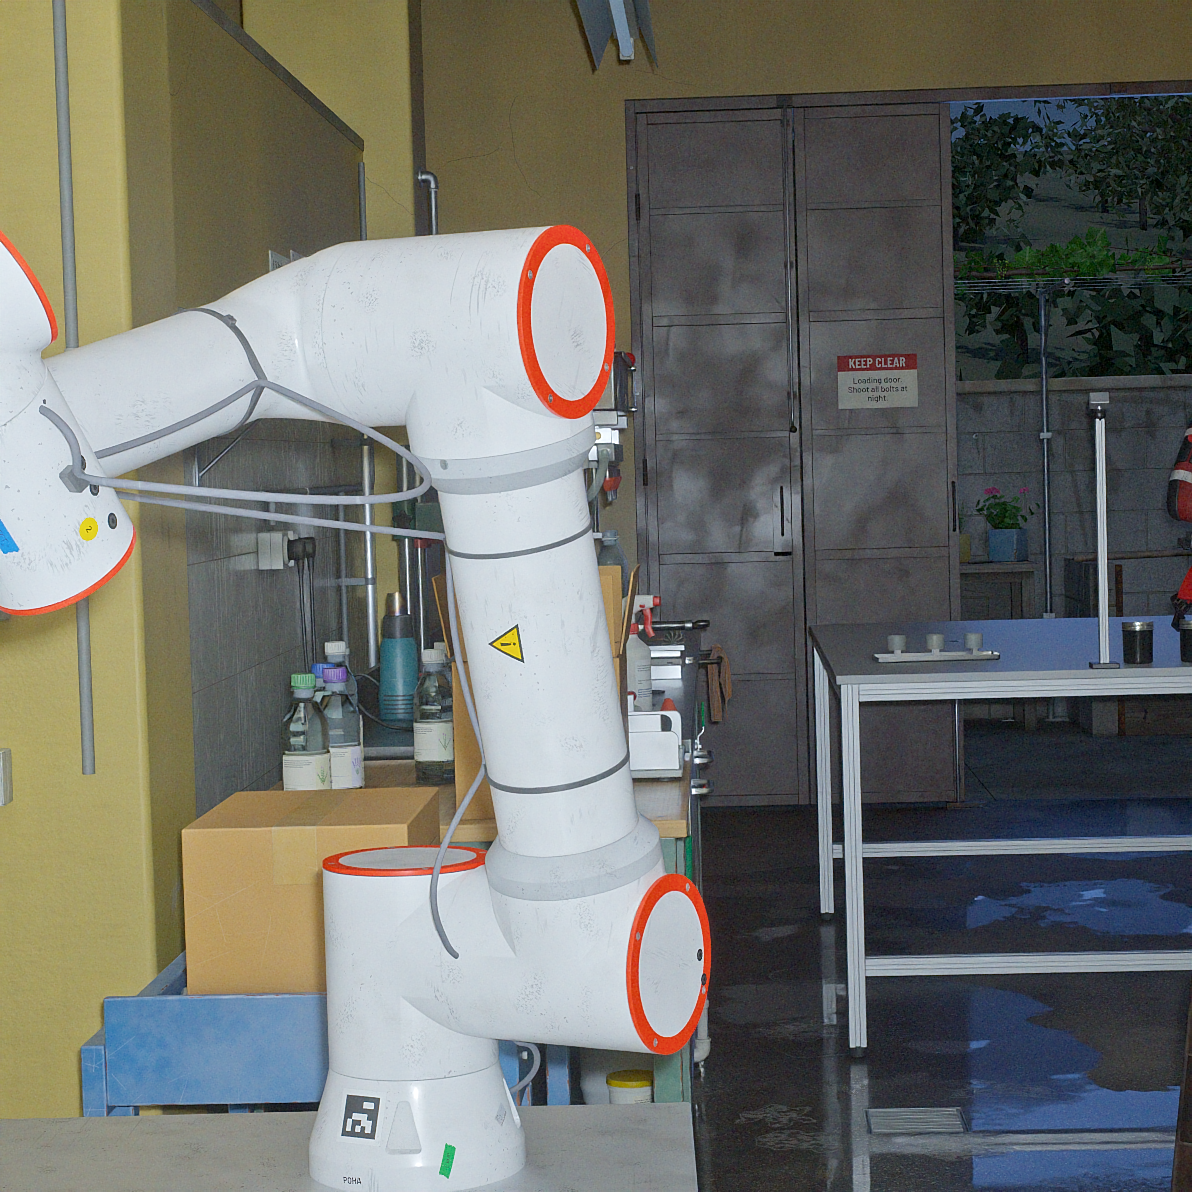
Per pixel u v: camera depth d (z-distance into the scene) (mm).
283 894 2605
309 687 3549
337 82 6217
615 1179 1733
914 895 7910
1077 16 9657
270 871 2604
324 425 5492
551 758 1623
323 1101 1765
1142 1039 5896
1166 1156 4917
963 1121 5246
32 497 1235
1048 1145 5019
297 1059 2593
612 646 3515
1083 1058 5728
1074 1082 5513
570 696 1615
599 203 9774
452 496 1590
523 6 9748
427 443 1572
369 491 5604
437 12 9763
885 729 9891
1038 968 5778
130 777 3174
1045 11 9662
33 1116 3202
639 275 9867
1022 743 11945
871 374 9823
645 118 9781
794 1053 5857
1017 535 12754
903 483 9839
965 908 7659
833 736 9902
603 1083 4471
